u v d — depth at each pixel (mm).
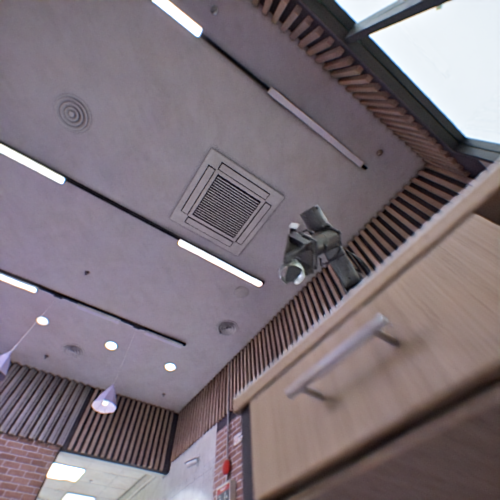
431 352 272
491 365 228
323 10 1659
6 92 2413
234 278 3561
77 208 2992
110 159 2737
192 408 4736
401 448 271
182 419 4861
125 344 4138
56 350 4156
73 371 4426
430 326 286
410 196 2881
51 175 2708
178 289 3624
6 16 2151
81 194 2913
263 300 3774
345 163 2837
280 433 389
